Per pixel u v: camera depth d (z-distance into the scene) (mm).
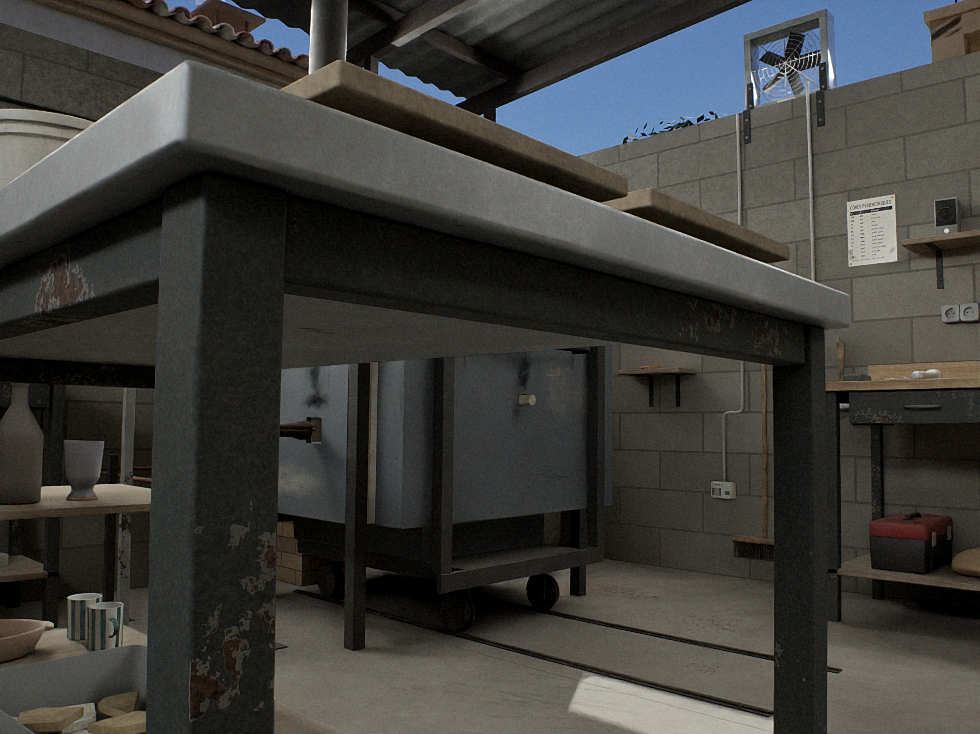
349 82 386
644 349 4275
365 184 353
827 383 2996
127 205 373
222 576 317
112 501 1662
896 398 2843
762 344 700
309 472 2745
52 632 1970
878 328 3455
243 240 330
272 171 322
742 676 2290
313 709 1991
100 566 3288
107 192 351
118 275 385
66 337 971
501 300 452
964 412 2687
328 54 3843
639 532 4227
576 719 1948
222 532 318
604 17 4651
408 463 2511
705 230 654
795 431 773
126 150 325
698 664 2411
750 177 3912
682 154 4183
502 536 3057
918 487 3303
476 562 2764
